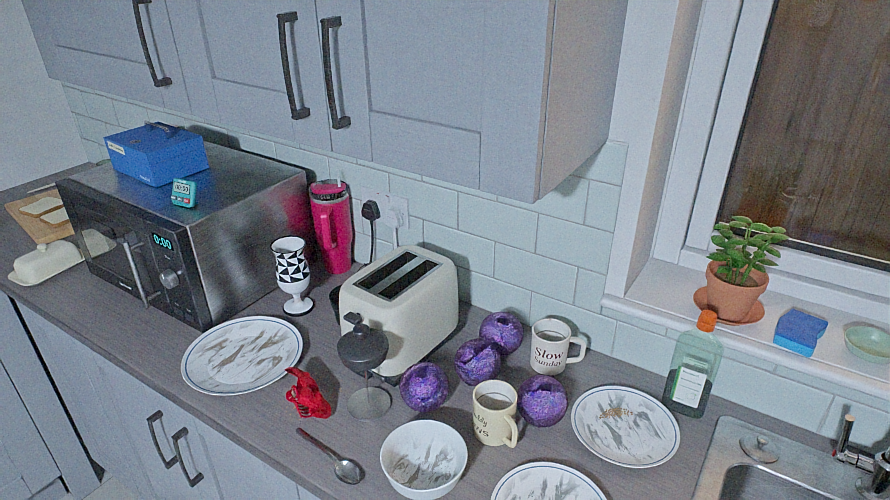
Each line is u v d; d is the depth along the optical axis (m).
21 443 1.801
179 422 1.328
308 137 1.061
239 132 1.685
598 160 1.101
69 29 1.376
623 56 0.999
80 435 2.067
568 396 1.192
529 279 1.323
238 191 1.380
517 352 1.310
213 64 1.136
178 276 1.294
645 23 0.956
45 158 2.182
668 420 1.112
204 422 1.183
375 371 1.216
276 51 1.024
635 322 1.216
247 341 1.345
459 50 0.820
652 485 1.009
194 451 1.360
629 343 1.248
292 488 1.132
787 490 1.024
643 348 1.234
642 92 1.008
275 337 1.351
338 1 0.887
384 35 0.880
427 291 1.196
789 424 1.121
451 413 1.156
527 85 0.774
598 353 1.303
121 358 1.309
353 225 1.583
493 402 1.127
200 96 1.189
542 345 1.204
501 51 0.774
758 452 1.054
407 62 0.879
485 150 0.858
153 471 1.673
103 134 2.144
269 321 1.384
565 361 1.241
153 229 1.260
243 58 1.080
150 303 1.449
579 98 0.890
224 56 1.108
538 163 0.827
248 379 1.237
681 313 1.162
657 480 1.017
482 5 0.771
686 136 1.184
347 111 0.978
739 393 1.154
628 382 1.224
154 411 1.394
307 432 1.119
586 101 0.920
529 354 1.303
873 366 1.024
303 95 1.020
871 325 1.122
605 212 1.141
